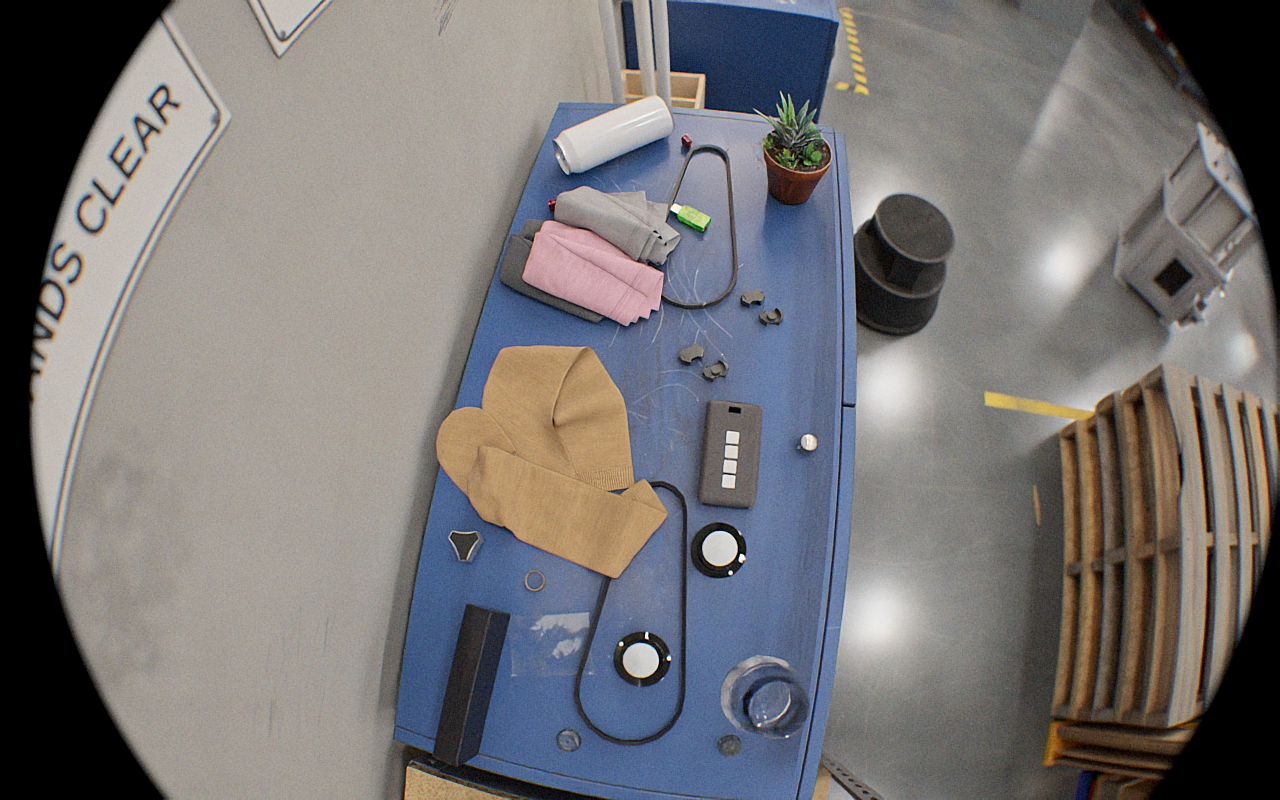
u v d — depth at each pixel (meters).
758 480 0.592
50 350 0.146
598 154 0.715
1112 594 1.219
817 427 0.610
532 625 0.544
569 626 0.543
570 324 0.666
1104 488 1.349
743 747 0.491
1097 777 1.145
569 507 0.583
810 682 0.513
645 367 0.642
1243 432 1.127
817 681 0.520
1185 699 0.772
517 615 0.548
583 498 0.586
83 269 0.162
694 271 0.686
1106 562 1.265
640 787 0.479
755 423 0.598
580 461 0.603
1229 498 1.046
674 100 1.307
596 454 0.605
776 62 1.317
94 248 0.168
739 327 0.657
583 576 0.562
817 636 0.530
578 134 0.697
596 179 0.749
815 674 0.515
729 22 1.219
